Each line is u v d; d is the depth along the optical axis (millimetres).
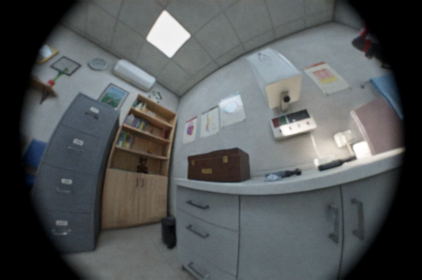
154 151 1413
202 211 367
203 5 544
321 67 422
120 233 428
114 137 803
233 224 265
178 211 461
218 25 806
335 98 341
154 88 1634
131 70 1055
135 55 1037
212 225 309
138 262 235
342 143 263
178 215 450
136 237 472
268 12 523
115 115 607
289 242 131
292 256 102
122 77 1041
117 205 566
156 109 1494
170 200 1174
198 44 1087
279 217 189
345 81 270
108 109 550
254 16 623
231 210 294
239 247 207
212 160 482
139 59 1133
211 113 1202
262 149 669
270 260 129
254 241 193
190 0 471
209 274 189
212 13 647
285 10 424
